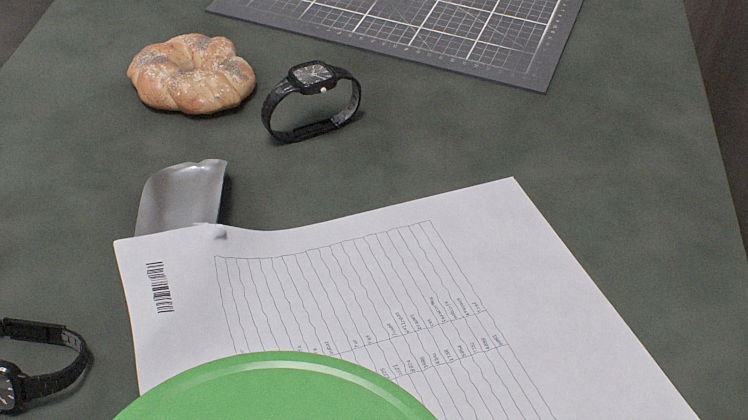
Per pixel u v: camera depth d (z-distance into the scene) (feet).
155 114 2.120
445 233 1.857
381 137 2.089
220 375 1.180
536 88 2.245
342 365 1.196
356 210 1.901
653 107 2.220
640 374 1.608
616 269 1.803
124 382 1.554
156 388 1.158
